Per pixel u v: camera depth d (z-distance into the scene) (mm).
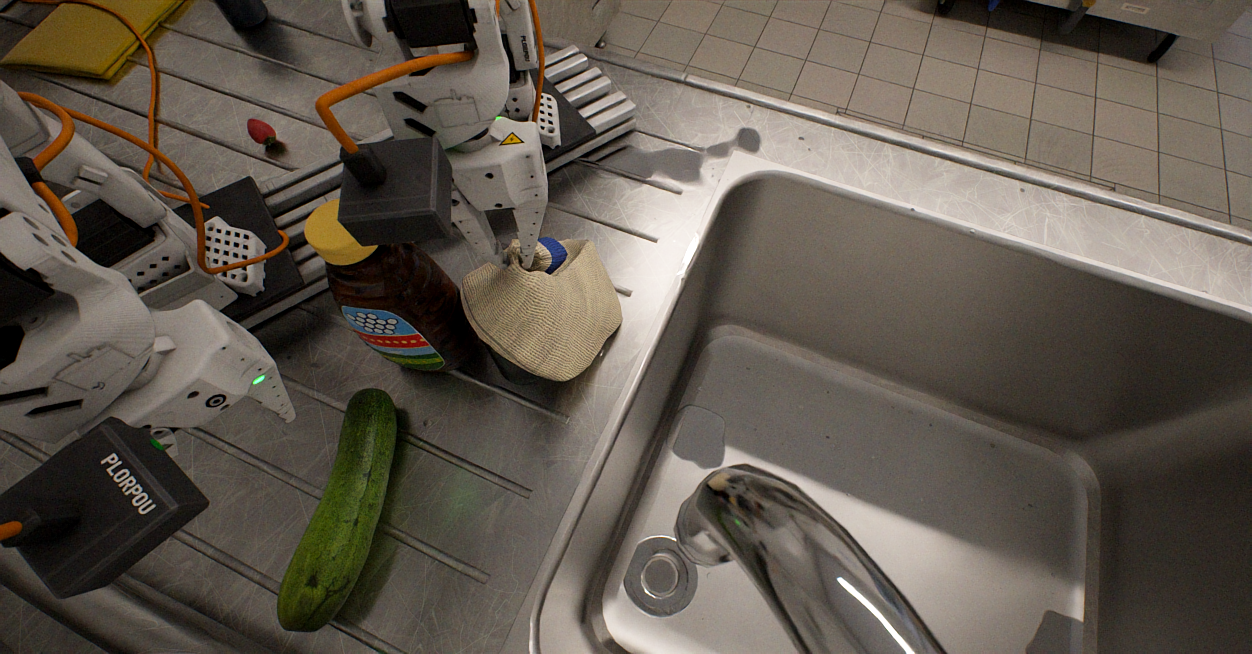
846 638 91
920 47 2015
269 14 678
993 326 617
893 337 714
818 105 1876
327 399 442
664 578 701
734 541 117
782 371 826
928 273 588
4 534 155
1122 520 683
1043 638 661
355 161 217
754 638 664
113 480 185
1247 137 1792
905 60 1982
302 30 668
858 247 599
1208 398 574
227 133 587
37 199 202
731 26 2080
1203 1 1717
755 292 758
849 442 775
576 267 437
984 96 1891
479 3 233
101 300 198
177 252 353
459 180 284
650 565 708
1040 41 2025
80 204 395
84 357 199
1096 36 2034
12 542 161
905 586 689
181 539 393
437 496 409
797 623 98
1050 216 527
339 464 382
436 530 398
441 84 253
